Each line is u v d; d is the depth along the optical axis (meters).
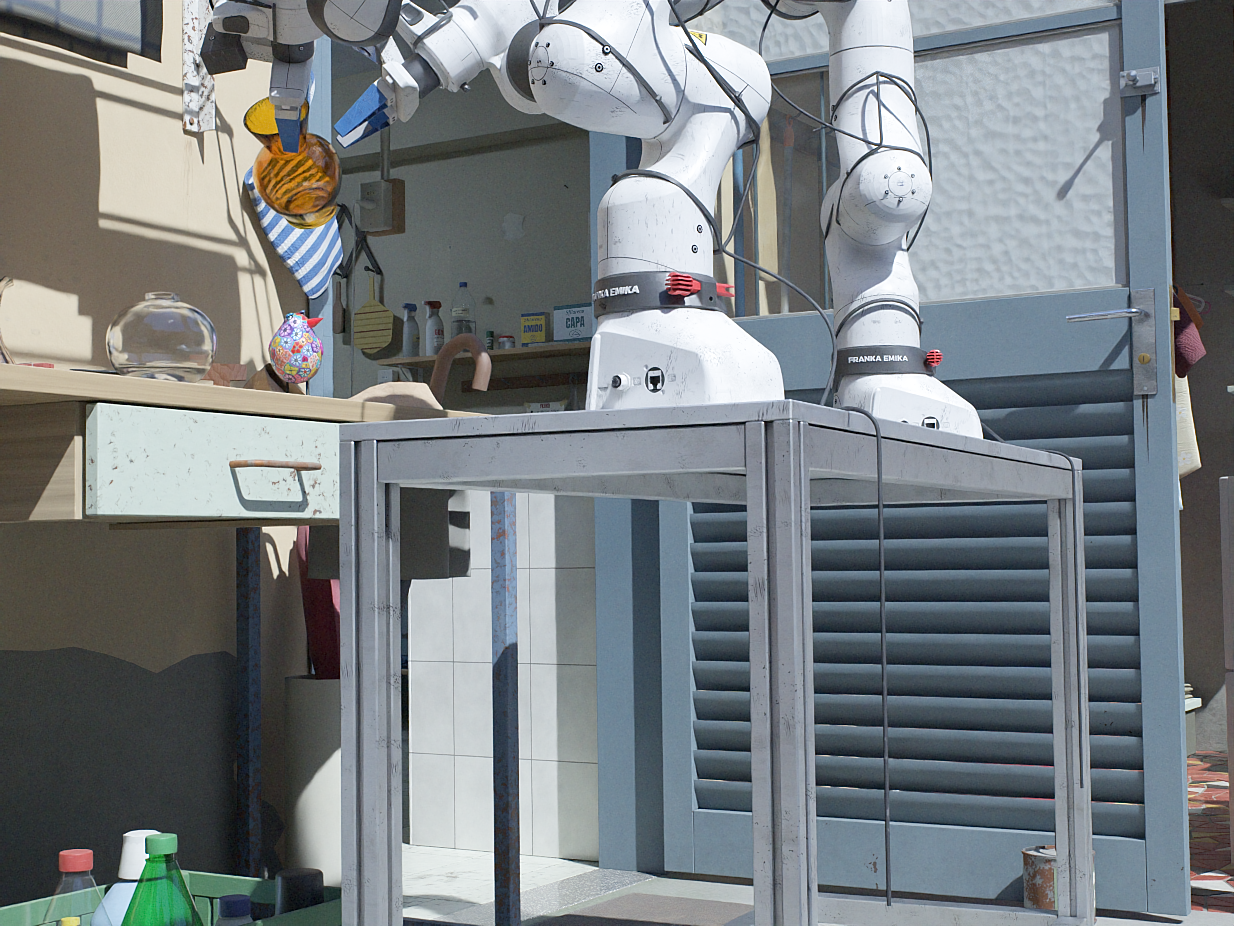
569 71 1.619
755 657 1.411
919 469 1.725
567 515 3.705
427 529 2.349
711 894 3.279
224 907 1.901
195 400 1.751
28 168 2.204
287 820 2.472
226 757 2.456
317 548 2.444
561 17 1.643
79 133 2.276
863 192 2.214
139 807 2.316
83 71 2.286
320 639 2.539
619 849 3.540
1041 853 2.996
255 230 2.554
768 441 1.421
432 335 6.889
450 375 7.012
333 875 2.428
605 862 3.556
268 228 2.551
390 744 1.587
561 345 6.507
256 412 1.827
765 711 1.406
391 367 7.166
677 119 1.685
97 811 2.255
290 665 2.584
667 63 1.655
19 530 2.172
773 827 1.405
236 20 2.018
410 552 2.363
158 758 2.348
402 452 1.567
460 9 2.222
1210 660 5.474
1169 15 5.613
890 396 2.249
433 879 3.467
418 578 2.353
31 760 2.168
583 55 1.615
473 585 3.822
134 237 2.351
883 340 2.265
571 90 1.625
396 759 1.591
